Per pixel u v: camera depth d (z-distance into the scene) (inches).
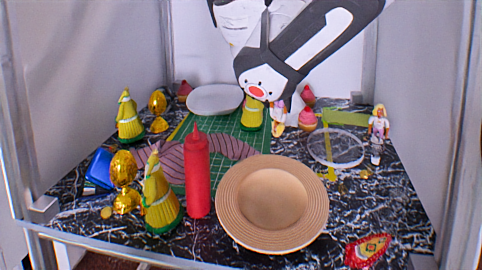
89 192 23.30
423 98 22.66
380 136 26.62
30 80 22.21
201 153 20.63
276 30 15.42
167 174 25.53
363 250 18.24
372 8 10.15
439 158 19.48
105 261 43.97
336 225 20.37
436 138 20.10
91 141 28.91
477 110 13.54
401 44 28.31
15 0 20.99
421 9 23.54
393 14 31.09
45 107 23.55
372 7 10.13
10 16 19.20
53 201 20.80
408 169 25.20
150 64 40.65
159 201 19.76
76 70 27.04
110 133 31.92
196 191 20.82
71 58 26.44
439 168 19.40
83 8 27.95
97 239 19.13
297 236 18.26
